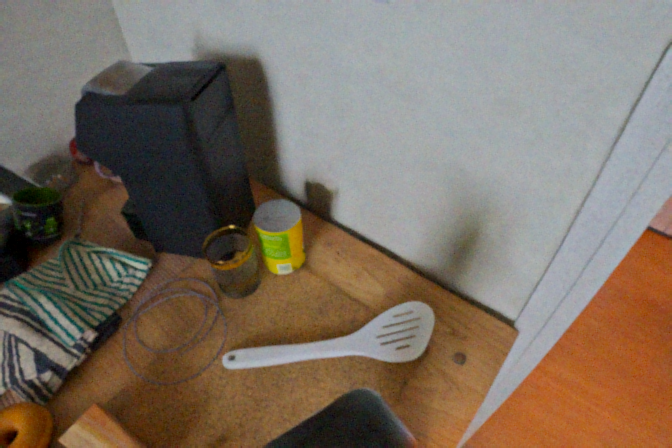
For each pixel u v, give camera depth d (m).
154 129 0.488
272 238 0.591
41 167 0.871
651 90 0.295
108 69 0.513
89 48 0.837
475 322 0.593
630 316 1.432
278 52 0.585
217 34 0.652
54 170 0.901
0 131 0.766
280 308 0.610
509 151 0.439
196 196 0.569
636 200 0.356
